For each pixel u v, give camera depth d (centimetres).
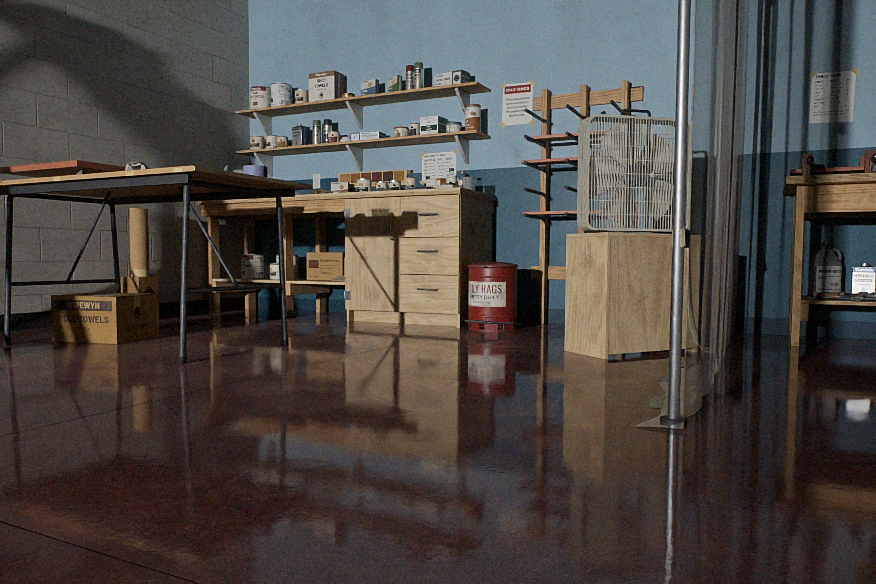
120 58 444.0
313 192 478.2
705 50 396.5
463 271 418.4
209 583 89.3
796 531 107.4
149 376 242.2
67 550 98.9
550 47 438.5
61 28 406.2
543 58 441.1
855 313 369.3
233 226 543.5
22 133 387.2
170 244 486.7
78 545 100.8
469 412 189.2
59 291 411.0
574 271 308.4
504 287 395.3
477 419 181.0
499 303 394.9
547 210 441.1
